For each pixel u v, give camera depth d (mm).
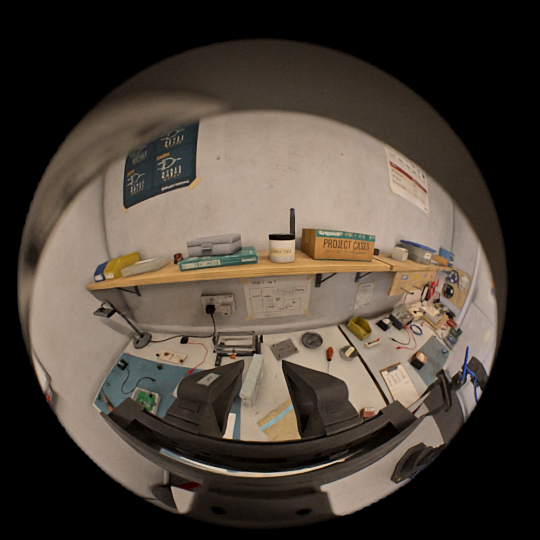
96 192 213
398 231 457
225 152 318
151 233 415
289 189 394
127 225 378
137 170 277
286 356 504
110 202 302
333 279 555
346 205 417
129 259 360
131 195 323
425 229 437
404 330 494
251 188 387
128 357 409
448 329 298
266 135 294
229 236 301
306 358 492
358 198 402
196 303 566
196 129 249
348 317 668
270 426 256
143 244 428
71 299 166
